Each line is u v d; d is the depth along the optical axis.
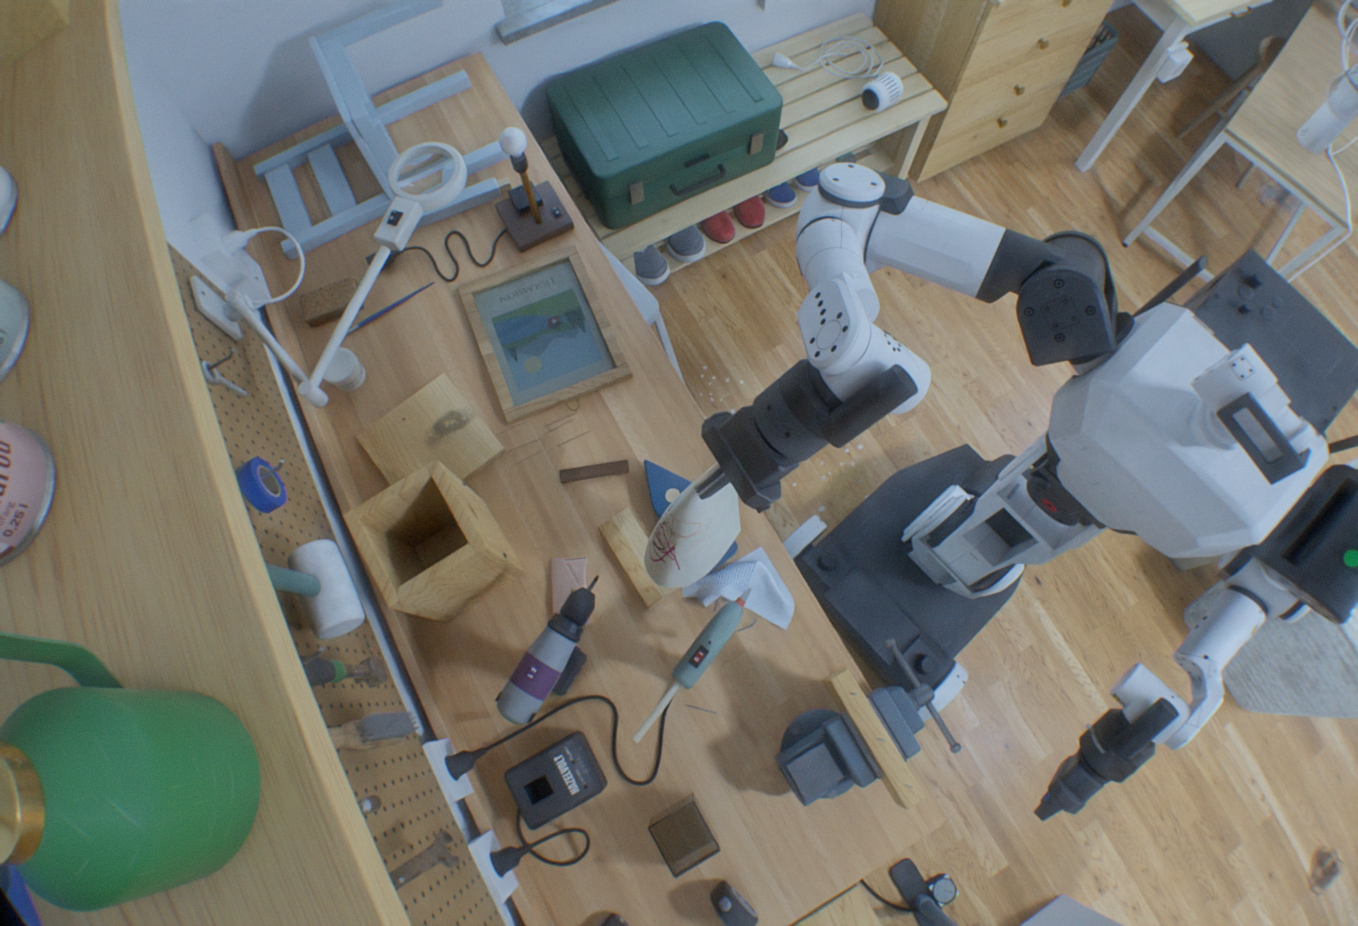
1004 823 1.823
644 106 1.713
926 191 2.493
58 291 0.346
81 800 0.188
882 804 1.056
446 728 1.029
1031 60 2.075
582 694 1.109
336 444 1.224
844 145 1.938
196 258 1.075
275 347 0.946
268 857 0.260
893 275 2.377
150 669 0.283
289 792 0.269
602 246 1.650
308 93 1.460
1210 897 1.740
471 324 1.304
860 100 1.994
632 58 1.767
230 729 0.262
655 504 1.176
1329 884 1.725
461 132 1.476
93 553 0.300
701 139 1.684
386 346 1.308
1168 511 0.752
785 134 1.885
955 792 1.851
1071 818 1.824
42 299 0.344
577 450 1.242
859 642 1.812
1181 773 1.856
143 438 0.318
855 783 0.979
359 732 0.677
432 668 1.112
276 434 0.999
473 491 1.149
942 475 1.970
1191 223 2.469
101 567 0.297
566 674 1.066
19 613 0.289
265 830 0.264
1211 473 0.715
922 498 1.948
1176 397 0.736
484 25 1.550
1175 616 2.003
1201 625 0.973
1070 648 1.976
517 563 1.138
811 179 2.253
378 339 1.313
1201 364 0.739
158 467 0.313
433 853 0.678
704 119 1.697
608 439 1.249
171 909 0.251
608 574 1.171
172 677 0.282
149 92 1.178
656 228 1.844
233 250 1.146
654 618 1.148
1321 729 1.883
